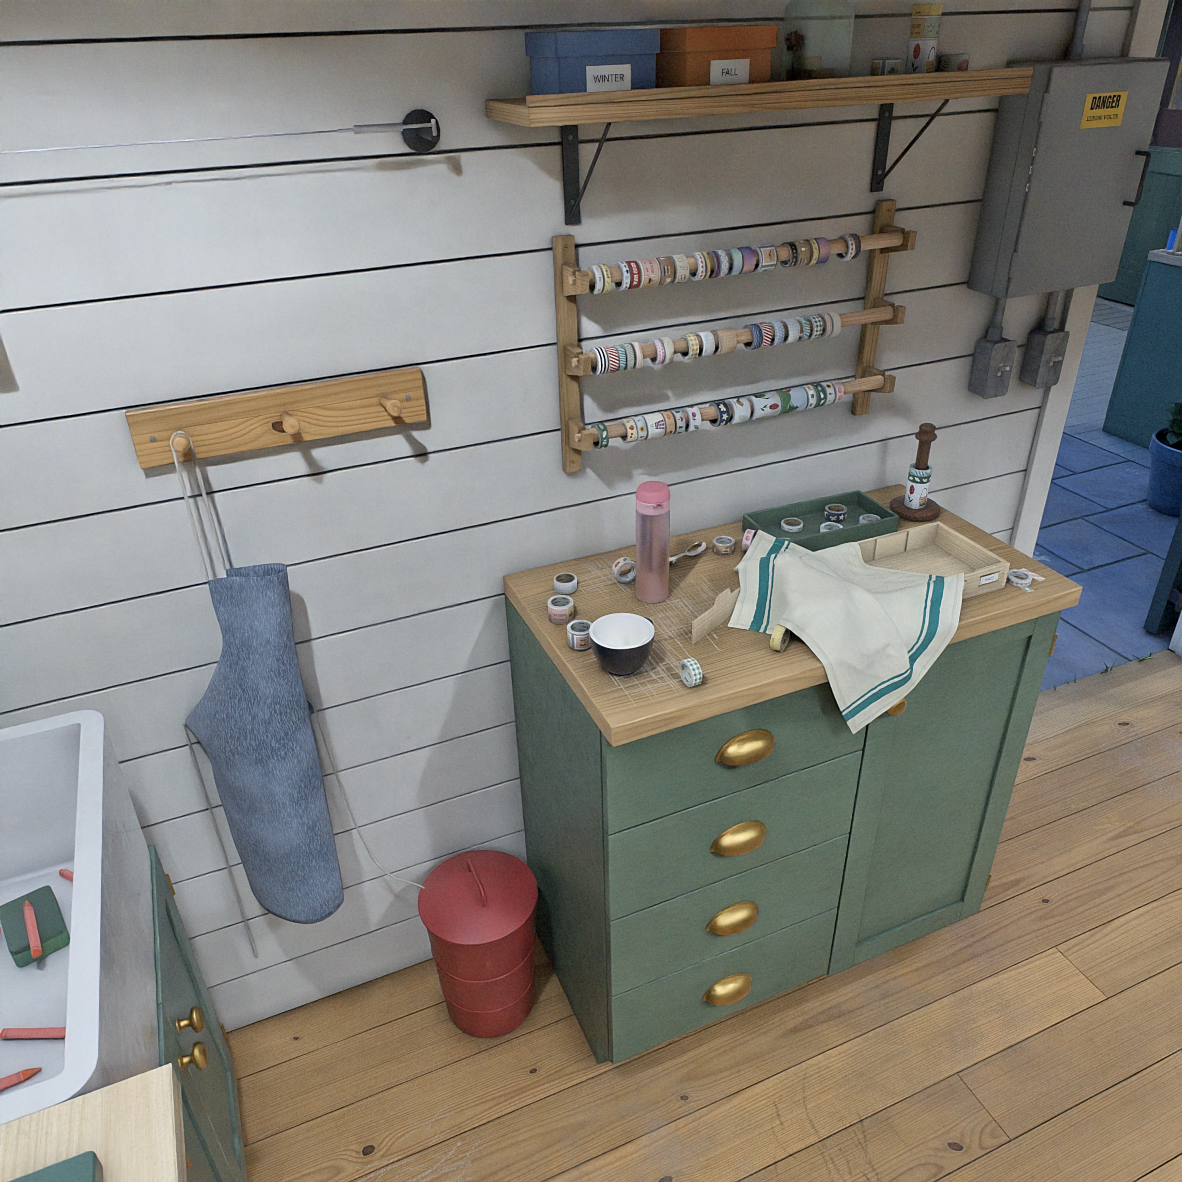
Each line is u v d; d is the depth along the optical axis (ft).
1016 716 5.508
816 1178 5.255
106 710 4.742
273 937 5.882
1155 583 10.565
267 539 4.661
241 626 4.501
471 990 5.742
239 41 3.675
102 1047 2.870
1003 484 6.610
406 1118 5.604
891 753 5.227
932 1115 5.538
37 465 4.092
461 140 4.162
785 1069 5.807
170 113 3.694
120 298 3.952
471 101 4.104
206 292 4.039
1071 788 7.826
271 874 5.090
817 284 5.238
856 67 4.736
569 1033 6.048
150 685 4.774
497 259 4.468
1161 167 19.003
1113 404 14.112
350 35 3.813
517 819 6.246
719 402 5.088
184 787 5.129
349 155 4.013
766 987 5.805
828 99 4.157
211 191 3.873
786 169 4.844
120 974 3.344
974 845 6.050
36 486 4.129
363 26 3.815
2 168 3.566
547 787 5.451
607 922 4.942
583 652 4.632
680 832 4.784
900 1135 5.444
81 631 4.507
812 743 4.872
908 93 4.297
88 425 4.098
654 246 4.751
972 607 4.889
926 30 4.418
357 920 6.098
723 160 4.687
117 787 4.128
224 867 5.503
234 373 4.237
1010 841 7.344
